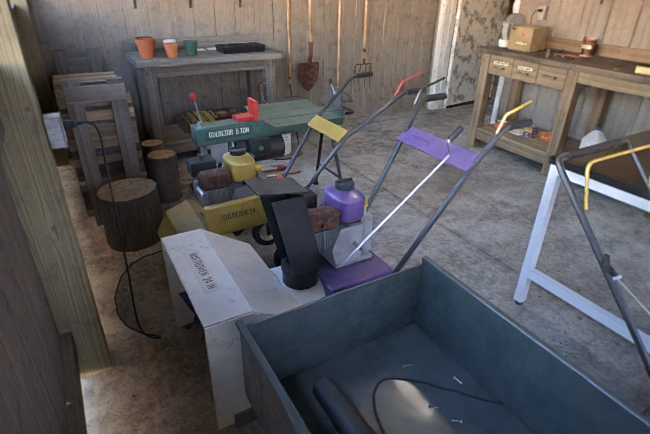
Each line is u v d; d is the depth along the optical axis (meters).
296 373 1.475
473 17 5.293
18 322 1.068
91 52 3.495
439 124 5.069
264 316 1.490
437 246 2.783
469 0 5.141
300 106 3.096
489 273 2.541
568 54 3.760
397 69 5.246
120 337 2.037
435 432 1.296
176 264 1.680
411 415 1.344
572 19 3.896
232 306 1.477
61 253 1.579
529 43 3.776
